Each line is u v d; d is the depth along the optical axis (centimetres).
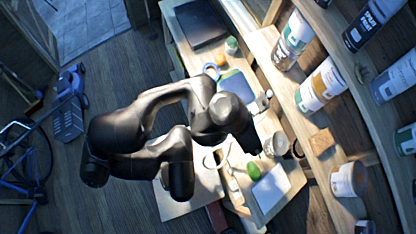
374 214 46.5
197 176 93.5
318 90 46.4
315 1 38.5
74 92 149.5
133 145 40.6
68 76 157.7
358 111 48.5
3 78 117.4
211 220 124.3
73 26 208.4
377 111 29.4
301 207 101.5
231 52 101.5
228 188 115.9
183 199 55.6
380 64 36.0
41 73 161.3
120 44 204.7
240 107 38.6
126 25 217.2
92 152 40.6
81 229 126.4
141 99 44.0
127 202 144.9
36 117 154.3
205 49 104.7
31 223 108.0
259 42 67.4
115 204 142.1
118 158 51.2
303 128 56.4
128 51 202.2
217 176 94.8
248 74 102.3
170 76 196.3
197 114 44.6
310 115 58.8
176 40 104.5
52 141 149.7
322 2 37.0
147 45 208.5
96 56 194.5
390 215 38.8
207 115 40.5
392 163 25.1
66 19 212.2
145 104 43.4
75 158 149.4
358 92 30.1
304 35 45.9
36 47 131.6
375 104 30.1
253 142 47.5
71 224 125.6
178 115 182.1
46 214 121.7
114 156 50.3
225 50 104.5
